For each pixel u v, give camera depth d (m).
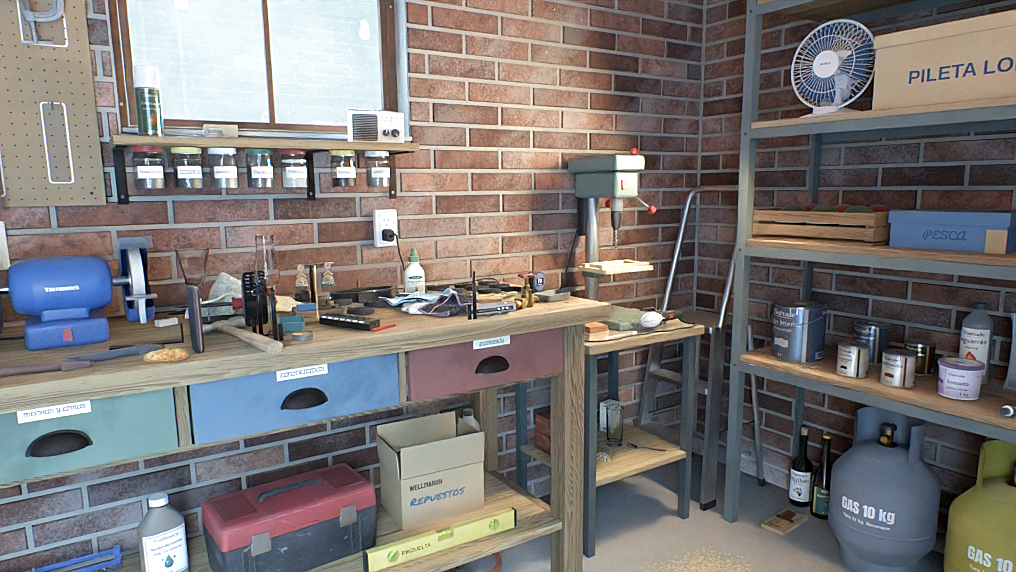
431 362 1.625
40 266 1.379
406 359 1.622
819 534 2.313
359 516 1.762
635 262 2.372
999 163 1.942
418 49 2.100
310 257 1.995
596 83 2.494
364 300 1.845
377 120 1.935
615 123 2.577
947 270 1.716
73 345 1.408
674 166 2.775
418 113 2.121
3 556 1.678
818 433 2.510
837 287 2.388
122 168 1.696
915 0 2.069
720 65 2.712
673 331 2.233
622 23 2.522
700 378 2.968
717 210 2.798
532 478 2.580
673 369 2.937
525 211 2.404
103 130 1.673
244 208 1.875
